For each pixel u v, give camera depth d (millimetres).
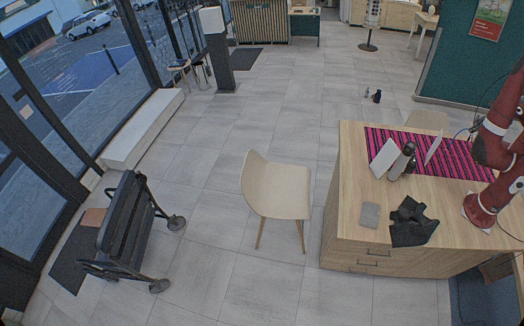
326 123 2843
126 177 1230
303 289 1589
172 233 2019
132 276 1355
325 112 2998
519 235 709
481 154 689
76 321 1424
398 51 4285
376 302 1434
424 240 813
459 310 1224
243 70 4091
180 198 2287
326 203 1870
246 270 1738
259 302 1556
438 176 1024
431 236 827
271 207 1392
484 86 2416
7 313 1208
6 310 1207
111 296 1610
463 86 2560
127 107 3740
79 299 1570
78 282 1677
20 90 1456
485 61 2163
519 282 730
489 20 1768
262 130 2872
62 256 1863
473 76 2390
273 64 4150
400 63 3882
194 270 1766
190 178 2458
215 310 1534
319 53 4347
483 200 766
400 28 5081
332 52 4346
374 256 1204
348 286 1555
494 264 1221
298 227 1503
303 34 4777
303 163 2438
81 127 3548
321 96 3266
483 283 1299
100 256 1382
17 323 1264
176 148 2819
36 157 1710
